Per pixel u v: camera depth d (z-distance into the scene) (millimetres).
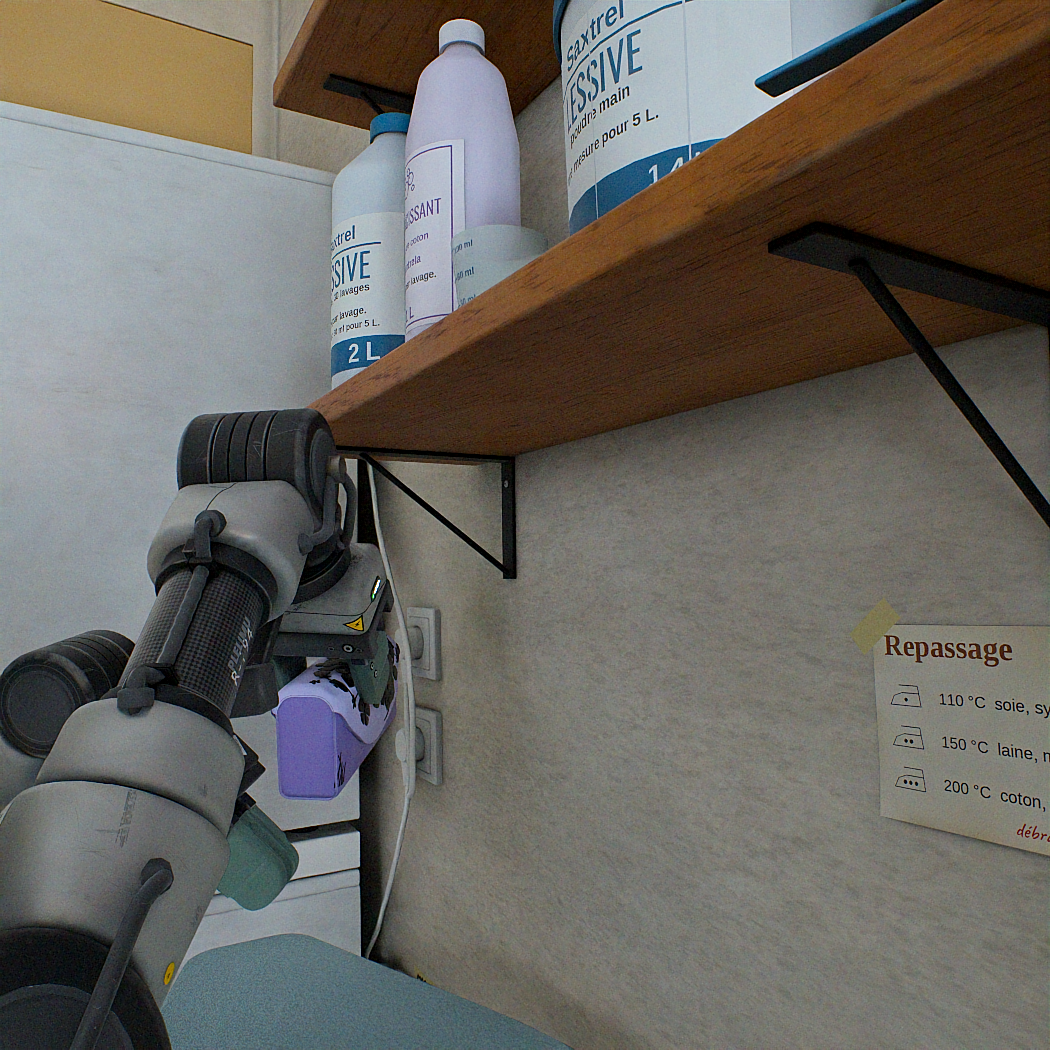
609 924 676
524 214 813
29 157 903
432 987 686
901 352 440
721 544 572
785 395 524
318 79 756
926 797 433
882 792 456
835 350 435
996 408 406
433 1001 663
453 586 940
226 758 321
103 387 929
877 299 302
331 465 452
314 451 441
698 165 272
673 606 614
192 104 1044
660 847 622
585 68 374
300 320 1047
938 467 433
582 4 376
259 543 386
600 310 364
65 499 904
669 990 610
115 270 942
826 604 494
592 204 371
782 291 341
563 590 743
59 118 920
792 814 513
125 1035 239
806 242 279
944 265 305
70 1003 228
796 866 510
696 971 585
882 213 266
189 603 353
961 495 421
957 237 286
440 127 572
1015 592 397
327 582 484
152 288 961
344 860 1038
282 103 794
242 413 451
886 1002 453
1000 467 404
